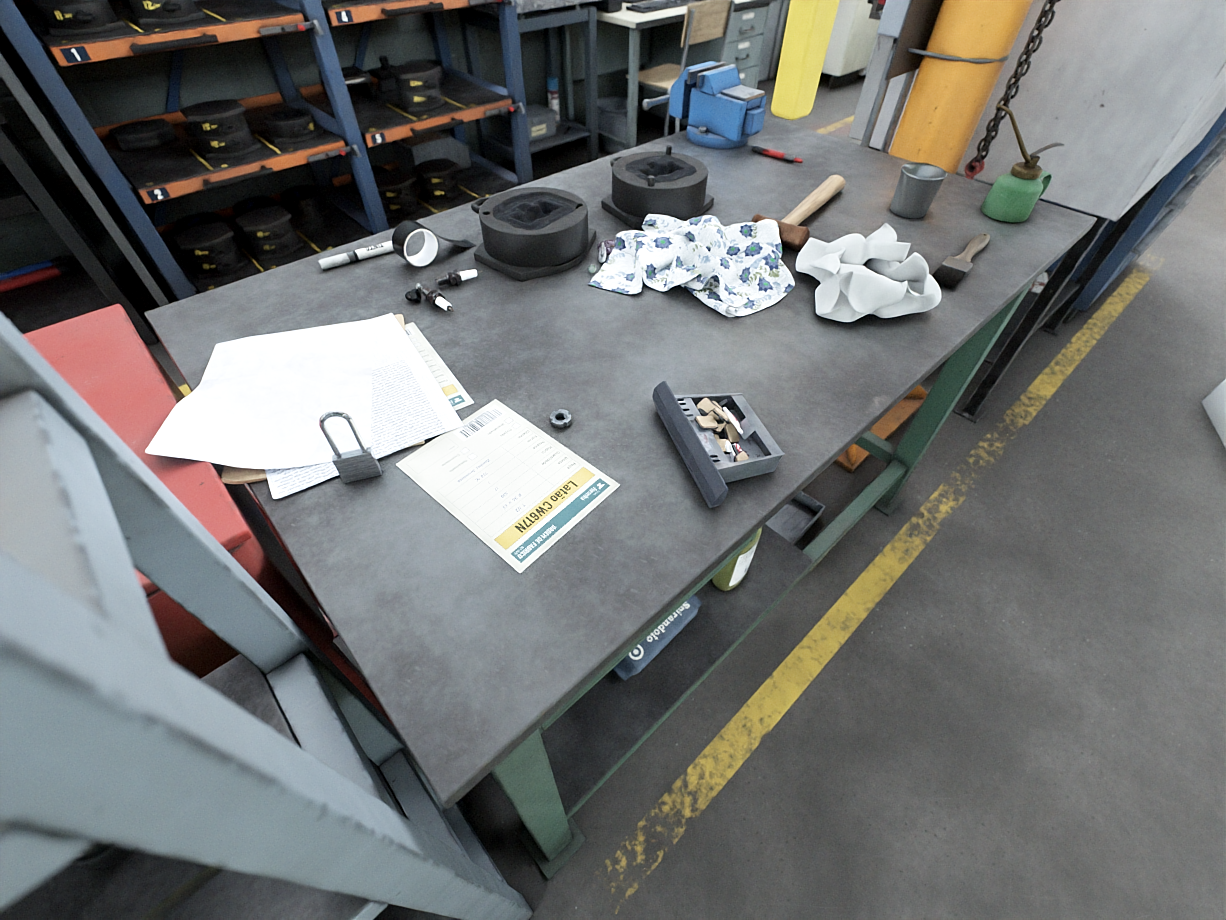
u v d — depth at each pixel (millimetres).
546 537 562
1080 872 1091
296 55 2519
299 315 825
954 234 1012
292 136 2161
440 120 2412
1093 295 2218
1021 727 1270
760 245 914
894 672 1352
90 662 155
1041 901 1060
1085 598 1489
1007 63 1405
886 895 1065
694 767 1210
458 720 446
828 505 1693
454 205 2712
